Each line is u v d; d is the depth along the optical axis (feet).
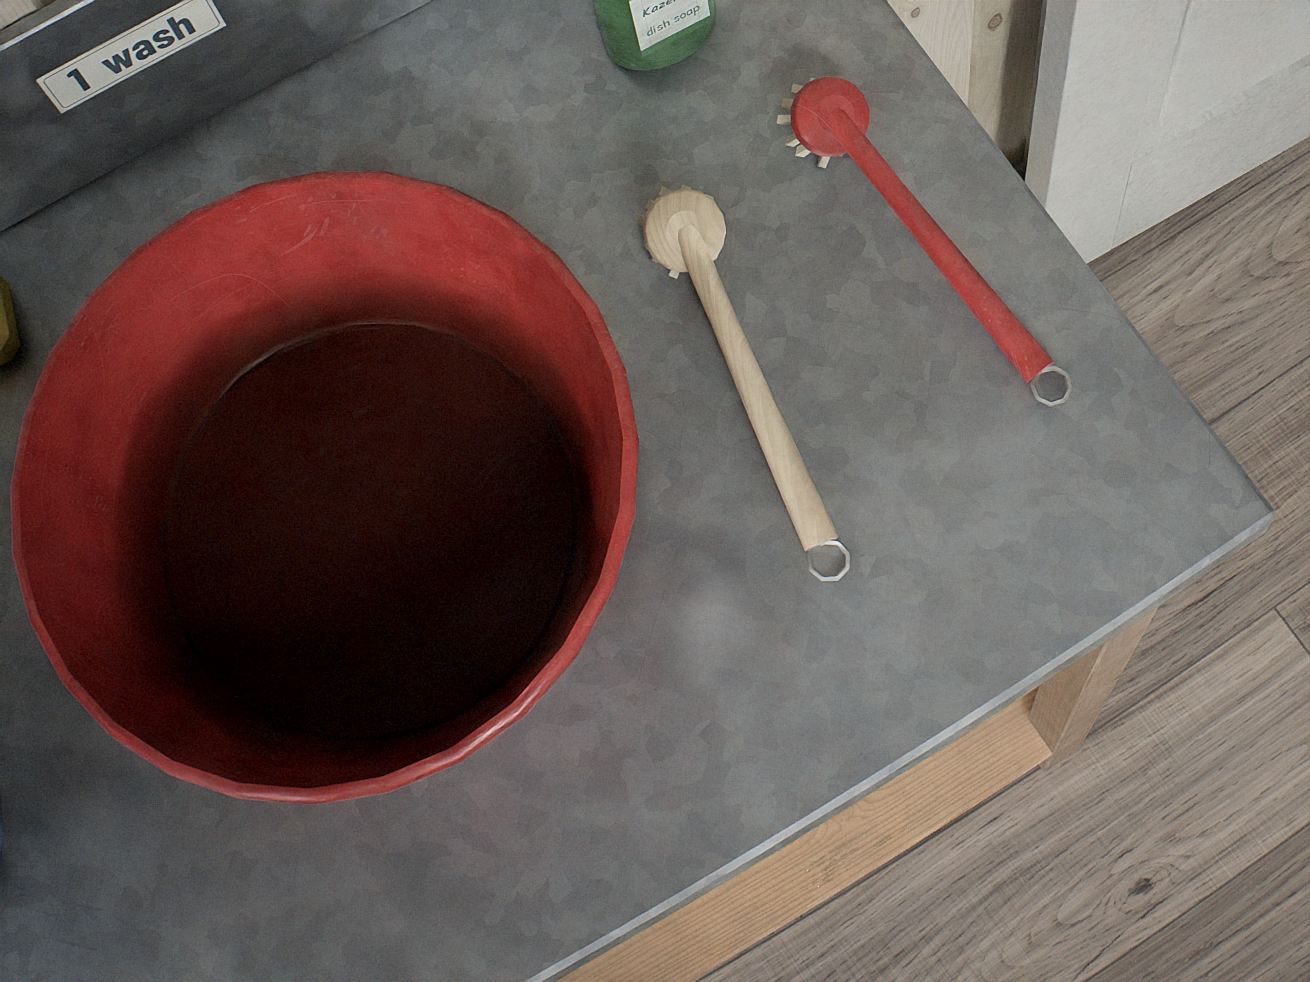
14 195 3.295
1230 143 6.373
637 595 3.048
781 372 3.292
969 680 2.996
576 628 2.613
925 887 5.322
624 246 3.416
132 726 2.491
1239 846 5.427
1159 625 5.828
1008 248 3.452
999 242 3.458
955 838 5.414
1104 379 3.313
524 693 2.552
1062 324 3.370
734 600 3.053
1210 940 5.256
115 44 3.176
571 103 3.583
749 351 3.196
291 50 3.527
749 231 3.447
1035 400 3.285
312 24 3.508
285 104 3.549
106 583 2.784
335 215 3.066
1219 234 6.638
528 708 2.549
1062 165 5.620
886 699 2.971
